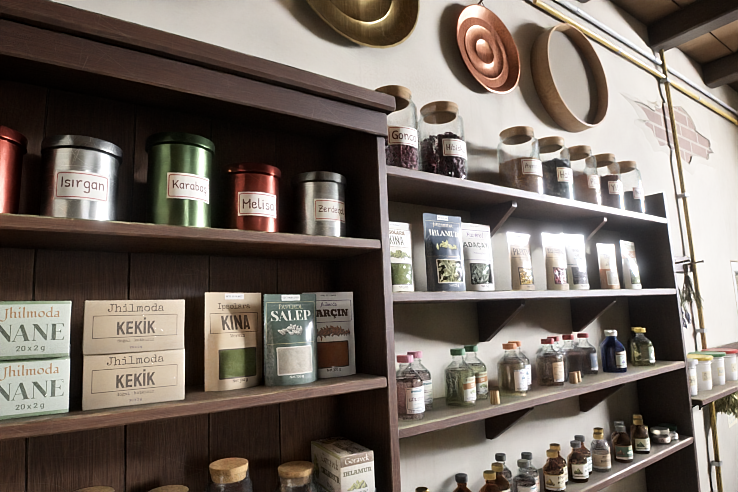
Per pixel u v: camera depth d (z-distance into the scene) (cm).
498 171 143.4
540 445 136.6
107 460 73.6
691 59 261.6
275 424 90.4
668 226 166.3
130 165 82.1
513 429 130.9
